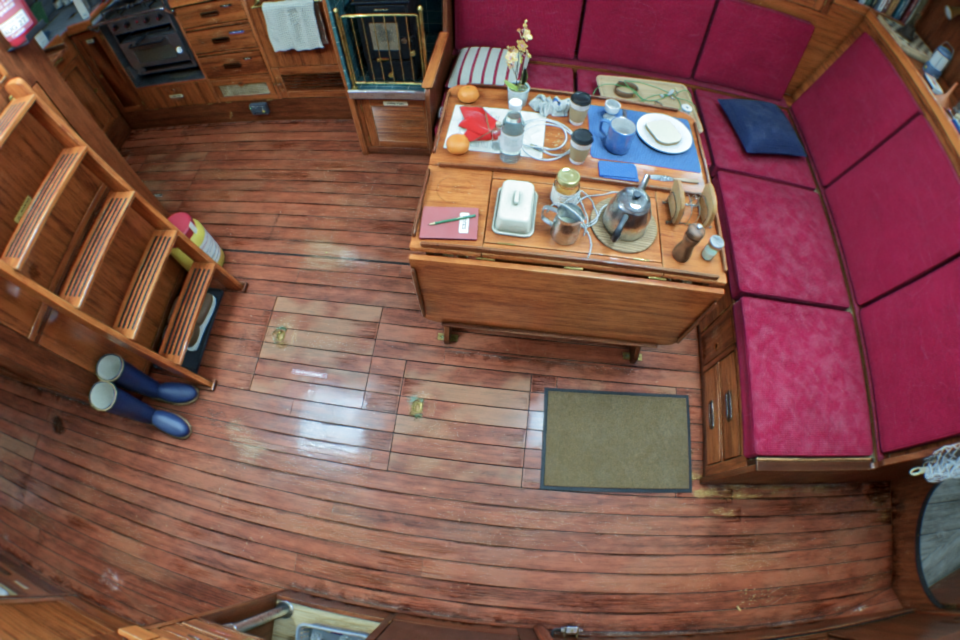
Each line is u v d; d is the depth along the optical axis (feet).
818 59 5.696
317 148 7.759
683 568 4.934
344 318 6.373
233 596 4.784
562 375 6.009
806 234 5.194
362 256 6.784
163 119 8.095
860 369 4.466
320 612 4.438
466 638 4.032
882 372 4.196
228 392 5.913
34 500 5.082
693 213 4.132
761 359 4.533
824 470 4.028
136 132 8.316
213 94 7.514
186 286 5.695
